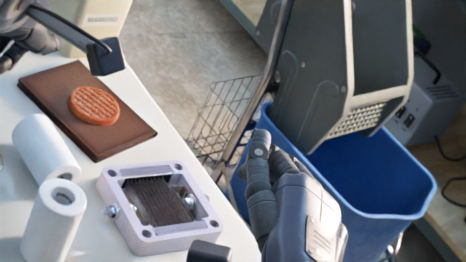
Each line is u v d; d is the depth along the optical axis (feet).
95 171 2.854
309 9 5.210
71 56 3.284
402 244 7.359
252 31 8.093
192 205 2.860
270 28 5.466
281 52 5.433
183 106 7.610
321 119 5.286
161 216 2.740
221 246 1.663
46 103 2.970
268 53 5.515
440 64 9.020
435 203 6.840
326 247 1.996
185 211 2.818
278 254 1.923
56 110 2.962
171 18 8.740
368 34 5.768
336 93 5.157
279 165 2.166
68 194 2.383
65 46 3.250
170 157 3.080
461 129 8.055
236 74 8.409
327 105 5.234
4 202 2.568
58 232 2.334
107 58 1.980
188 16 8.919
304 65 5.314
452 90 7.300
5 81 3.021
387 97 5.479
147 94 3.324
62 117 2.947
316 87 5.273
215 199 3.002
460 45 8.793
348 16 5.045
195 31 8.734
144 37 8.240
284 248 1.925
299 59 5.335
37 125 2.686
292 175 2.095
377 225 5.242
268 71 5.314
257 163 2.147
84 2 3.130
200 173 3.081
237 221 2.959
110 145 2.938
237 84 8.271
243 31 9.165
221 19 9.166
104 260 2.560
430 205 6.785
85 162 2.868
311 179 2.119
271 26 5.457
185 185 2.910
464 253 6.459
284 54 5.406
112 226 2.687
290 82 5.409
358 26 5.818
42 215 2.309
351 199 6.279
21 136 2.677
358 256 5.460
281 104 5.495
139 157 3.008
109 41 1.981
